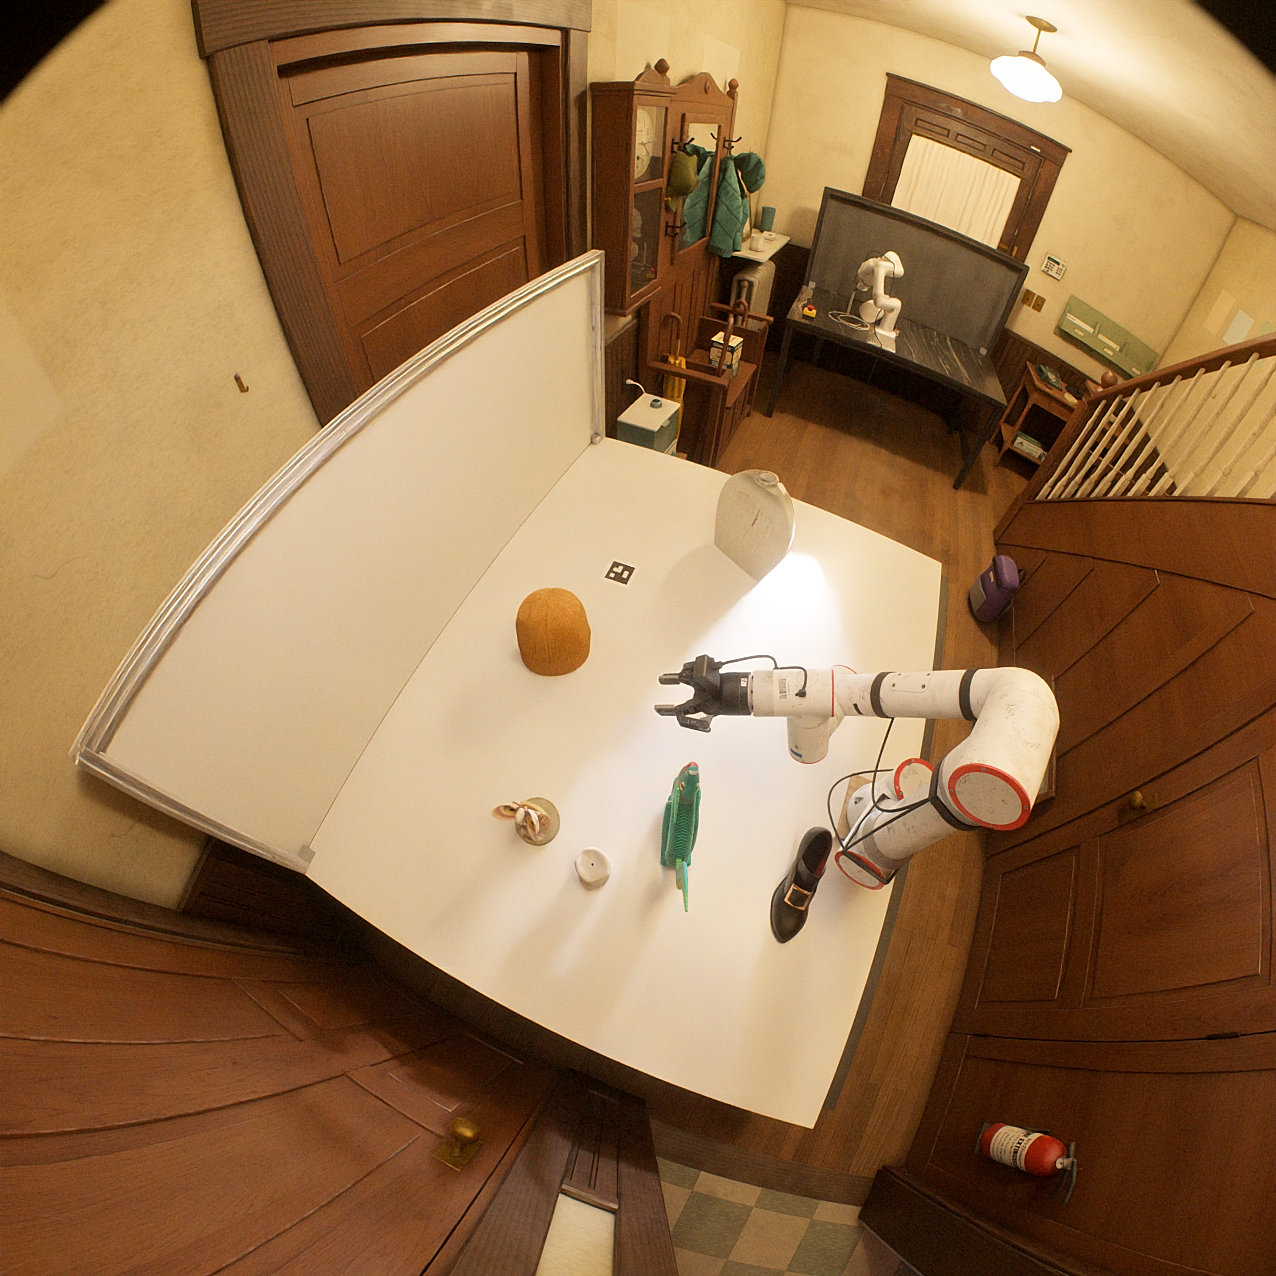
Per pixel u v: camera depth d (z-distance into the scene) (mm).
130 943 519
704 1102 1414
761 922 1038
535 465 1419
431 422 932
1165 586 1101
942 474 2913
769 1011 954
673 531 1511
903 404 3300
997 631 2339
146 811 653
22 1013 203
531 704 1236
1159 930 805
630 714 1237
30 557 333
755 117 1739
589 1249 476
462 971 958
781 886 1058
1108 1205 499
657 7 678
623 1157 845
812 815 1148
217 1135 318
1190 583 977
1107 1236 440
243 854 934
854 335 2352
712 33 956
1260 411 1071
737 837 1119
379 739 1172
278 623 768
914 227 2088
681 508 1559
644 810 1136
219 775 725
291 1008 780
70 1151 138
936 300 2442
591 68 733
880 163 1917
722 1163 1312
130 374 377
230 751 739
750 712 892
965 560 2552
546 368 1226
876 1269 1084
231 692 707
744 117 1636
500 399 1113
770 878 1081
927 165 1788
